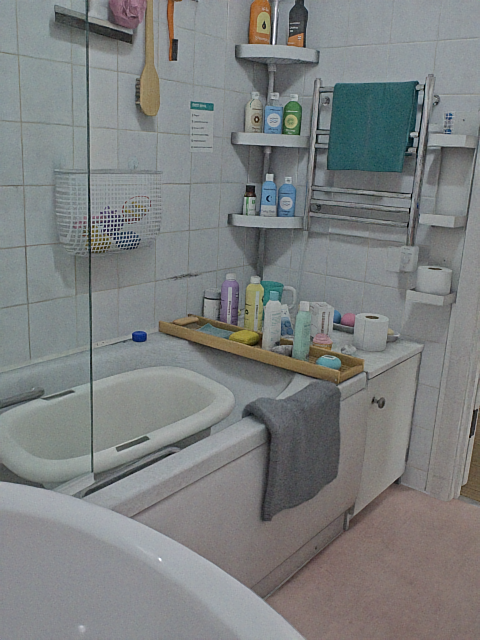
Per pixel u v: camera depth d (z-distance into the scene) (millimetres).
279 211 2262
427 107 1867
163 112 1906
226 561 1354
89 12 1593
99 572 484
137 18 1670
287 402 1484
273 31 2179
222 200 2207
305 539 1655
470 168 1889
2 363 1640
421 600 1640
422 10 1900
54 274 1713
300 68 2190
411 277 2071
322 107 2164
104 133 1749
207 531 1276
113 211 1733
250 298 2042
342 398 1676
